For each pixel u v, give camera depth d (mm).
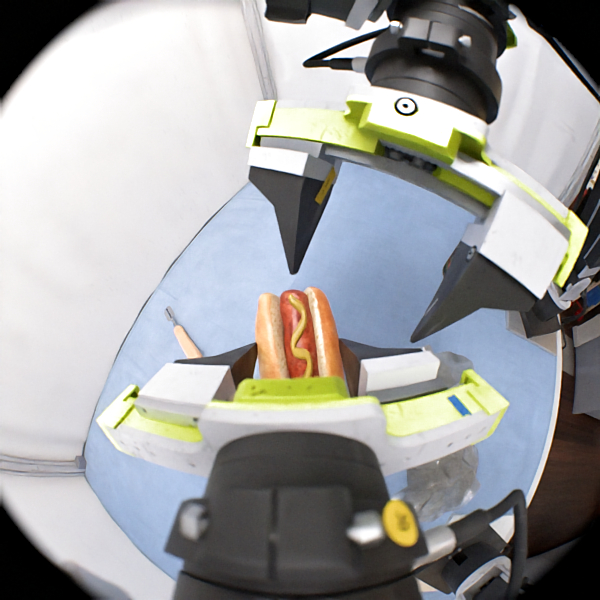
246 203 492
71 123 85
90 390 270
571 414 476
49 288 165
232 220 467
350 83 312
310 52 254
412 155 64
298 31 198
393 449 51
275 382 60
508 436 179
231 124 383
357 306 325
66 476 135
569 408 510
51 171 99
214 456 51
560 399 585
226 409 50
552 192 213
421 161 64
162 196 333
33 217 102
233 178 489
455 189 63
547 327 217
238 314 345
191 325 348
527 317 238
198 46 158
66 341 212
